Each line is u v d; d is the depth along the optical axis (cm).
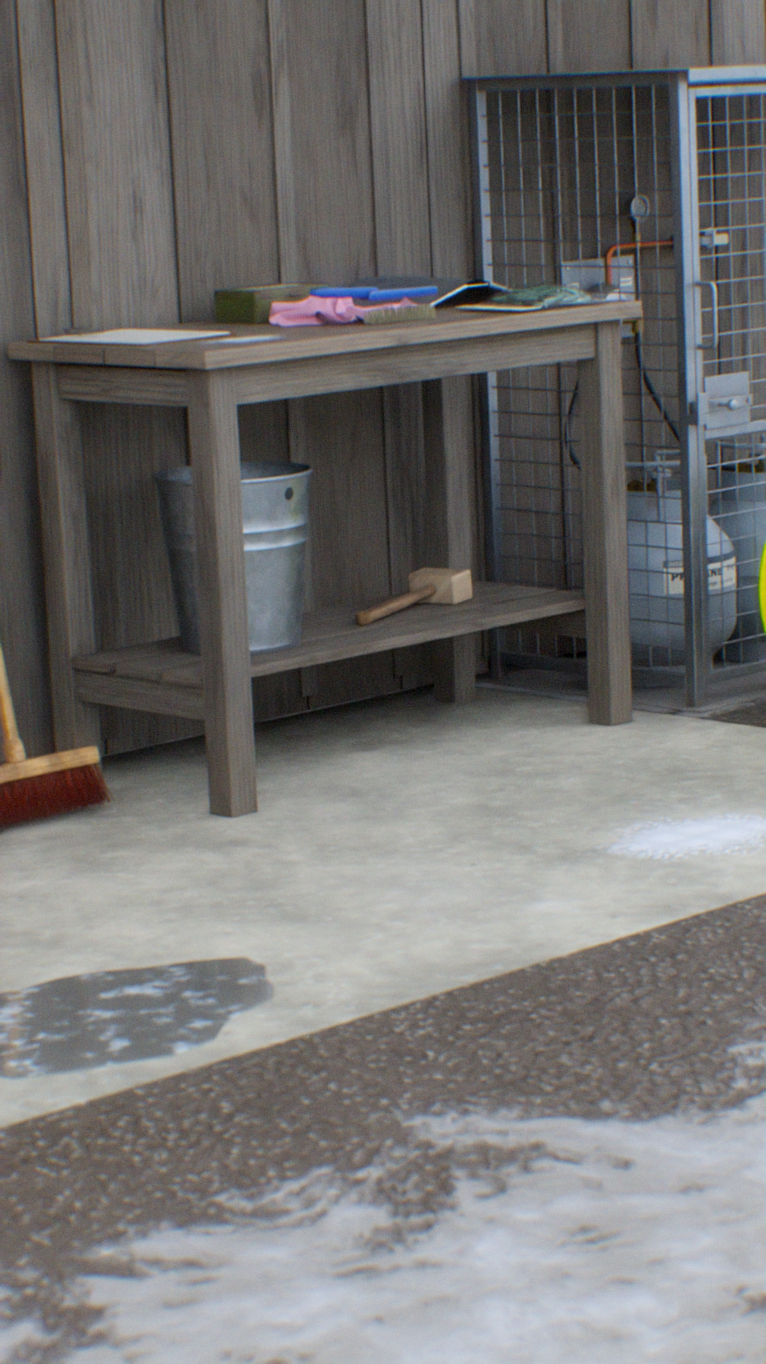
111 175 610.8
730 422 650.0
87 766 583.2
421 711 662.9
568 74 645.8
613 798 577.2
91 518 614.7
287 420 646.0
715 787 582.3
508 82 661.6
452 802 579.7
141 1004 460.4
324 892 520.0
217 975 473.5
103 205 610.2
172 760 625.9
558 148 690.1
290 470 608.1
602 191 701.6
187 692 580.0
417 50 660.7
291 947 488.1
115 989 468.6
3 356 598.0
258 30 631.7
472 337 604.7
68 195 603.5
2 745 605.7
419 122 663.0
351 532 661.4
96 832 568.6
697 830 550.4
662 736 628.1
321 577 657.0
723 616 656.3
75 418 595.8
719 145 724.7
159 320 622.1
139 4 611.3
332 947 487.1
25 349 591.1
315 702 659.2
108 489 617.7
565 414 699.5
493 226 680.3
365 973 472.3
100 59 606.3
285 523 591.3
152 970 477.7
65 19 599.1
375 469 664.2
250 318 613.5
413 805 578.7
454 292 626.8
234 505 567.9
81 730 603.9
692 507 645.1
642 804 571.6
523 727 642.4
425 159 665.2
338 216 650.5
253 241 636.1
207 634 571.8
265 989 465.2
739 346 737.0
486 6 672.7
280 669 587.4
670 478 725.5
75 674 601.6
